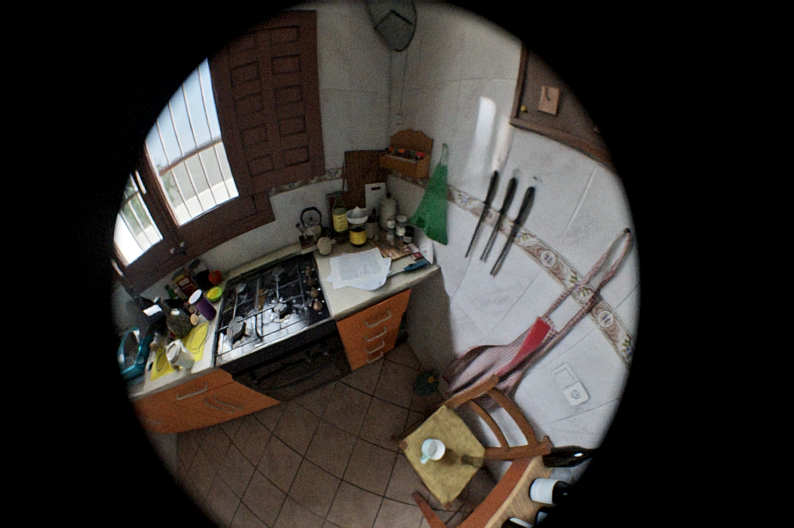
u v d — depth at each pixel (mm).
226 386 542
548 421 329
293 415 1009
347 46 348
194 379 400
